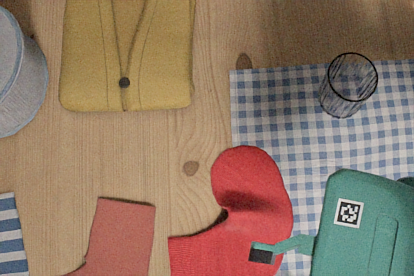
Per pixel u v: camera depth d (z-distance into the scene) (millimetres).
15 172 761
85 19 774
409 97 766
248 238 722
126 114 774
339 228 367
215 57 788
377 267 355
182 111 772
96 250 731
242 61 785
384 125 758
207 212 742
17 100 710
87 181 756
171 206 745
